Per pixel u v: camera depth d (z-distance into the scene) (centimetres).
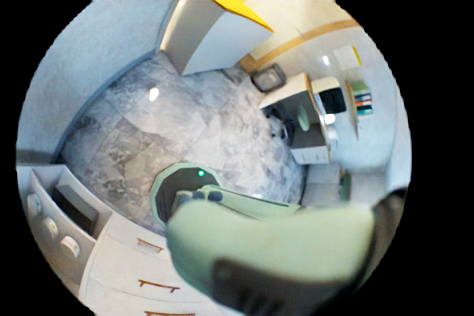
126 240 41.1
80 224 38.6
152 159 84.0
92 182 57.7
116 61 50.2
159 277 30.0
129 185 73.6
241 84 138.0
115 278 15.0
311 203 192.5
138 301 11.2
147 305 11.4
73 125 47.2
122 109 72.0
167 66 90.3
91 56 25.6
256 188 138.5
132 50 54.6
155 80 85.2
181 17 47.7
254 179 137.1
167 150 90.3
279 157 169.4
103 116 63.7
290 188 188.8
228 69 129.1
